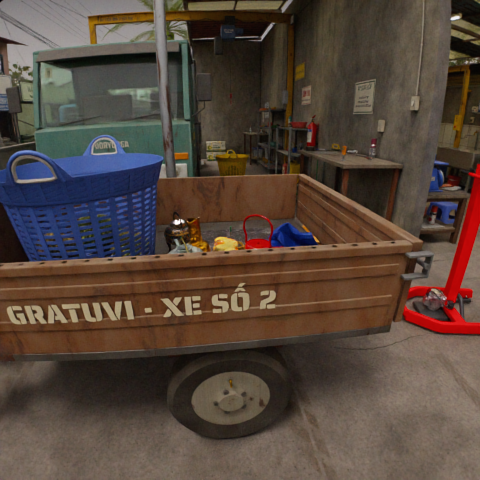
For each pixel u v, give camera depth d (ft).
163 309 2.665
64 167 4.639
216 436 3.655
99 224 3.316
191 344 2.860
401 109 8.419
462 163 15.900
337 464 3.377
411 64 7.696
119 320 2.635
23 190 2.835
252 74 28.585
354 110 11.226
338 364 4.955
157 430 3.848
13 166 2.628
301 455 3.516
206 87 8.507
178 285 2.569
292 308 2.821
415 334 5.571
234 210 6.281
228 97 29.170
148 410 4.143
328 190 4.741
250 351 3.222
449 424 3.722
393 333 5.635
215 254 2.526
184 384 3.222
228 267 2.580
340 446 3.600
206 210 6.205
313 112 15.626
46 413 3.965
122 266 2.423
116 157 4.889
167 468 3.360
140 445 3.629
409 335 5.555
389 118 9.070
